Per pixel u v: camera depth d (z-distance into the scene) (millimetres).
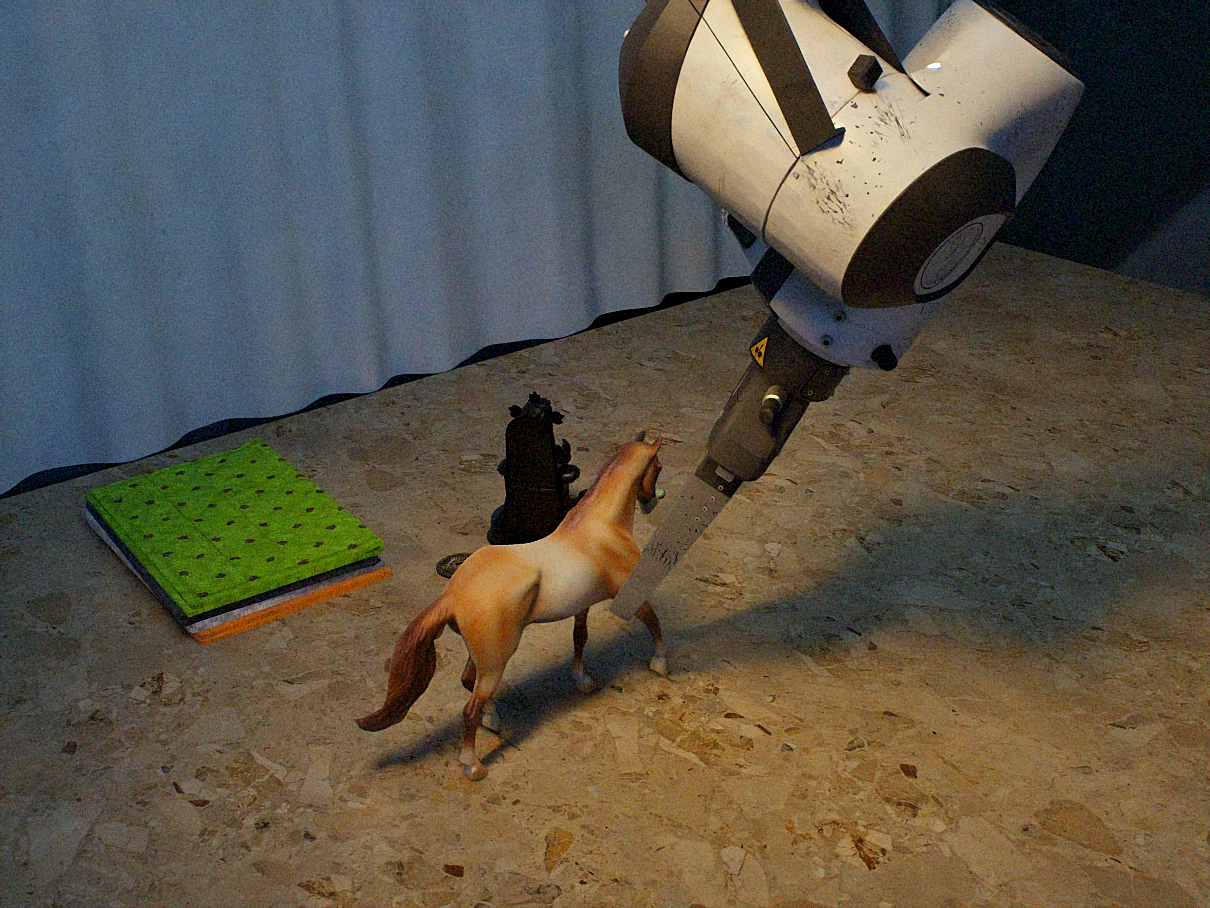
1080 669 953
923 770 866
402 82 1356
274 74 1293
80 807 871
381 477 1257
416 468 1270
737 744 897
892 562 1088
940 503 1169
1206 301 1554
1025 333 1494
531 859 811
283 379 1378
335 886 799
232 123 1275
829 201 642
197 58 1251
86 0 1184
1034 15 2717
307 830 842
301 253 1363
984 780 856
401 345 1458
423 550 1136
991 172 656
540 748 902
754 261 799
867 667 965
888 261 644
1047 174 2879
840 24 710
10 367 1255
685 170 696
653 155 710
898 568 1079
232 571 1062
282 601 1062
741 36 656
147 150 1262
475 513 1189
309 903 788
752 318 1570
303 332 1384
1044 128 700
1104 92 2755
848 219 639
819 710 924
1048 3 2729
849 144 637
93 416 1290
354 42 1328
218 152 1283
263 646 1022
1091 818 822
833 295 679
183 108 1265
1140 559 1076
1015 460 1233
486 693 855
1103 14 2712
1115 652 969
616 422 1339
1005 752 878
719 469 793
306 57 1302
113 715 954
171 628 1049
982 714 913
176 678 990
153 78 1244
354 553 1079
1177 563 1069
